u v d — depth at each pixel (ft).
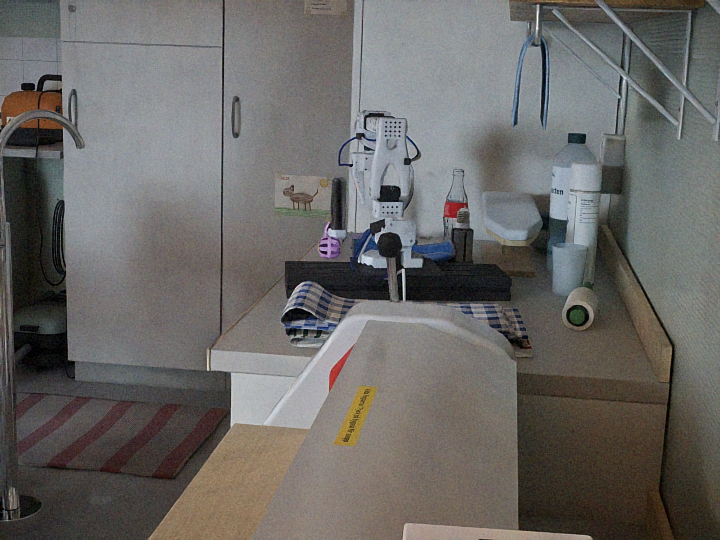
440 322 4.247
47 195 15.113
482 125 7.755
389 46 7.733
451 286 5.957
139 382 13.595
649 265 5.570
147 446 11.551
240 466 3.985
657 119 5.600
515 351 4.941
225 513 3.586
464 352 4.085
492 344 4.245
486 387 3.774
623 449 4.707
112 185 12.889
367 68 7.785
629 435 4.691
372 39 7.739
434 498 2.743
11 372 9.327
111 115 12.720
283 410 4.403
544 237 7.491
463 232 6.939
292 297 5.170
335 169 12.487
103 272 13.123
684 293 4.475
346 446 2.925
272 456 4.092
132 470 10.870
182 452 11.386
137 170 12.810
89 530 9.589
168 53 12.481
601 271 6.926
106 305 13.203
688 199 4.519
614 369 4.794
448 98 7.750
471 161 7.817
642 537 4.629
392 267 4.509
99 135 12.788
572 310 5.412
